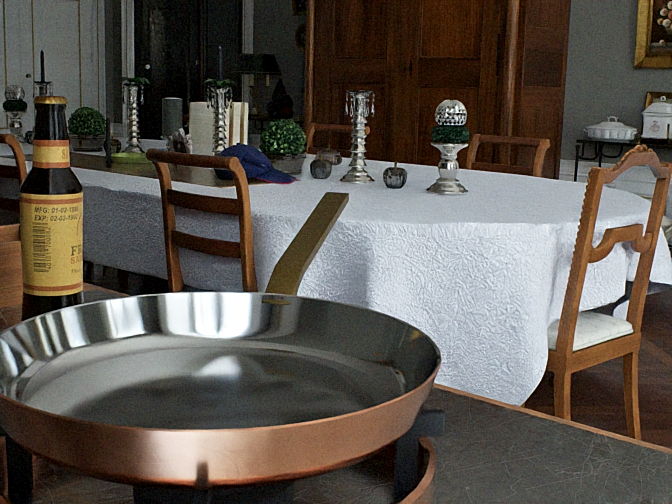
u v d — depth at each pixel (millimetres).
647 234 2426
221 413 523
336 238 2285
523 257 2224
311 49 5800
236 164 2306
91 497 529
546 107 5151
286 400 548
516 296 2217
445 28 5126
